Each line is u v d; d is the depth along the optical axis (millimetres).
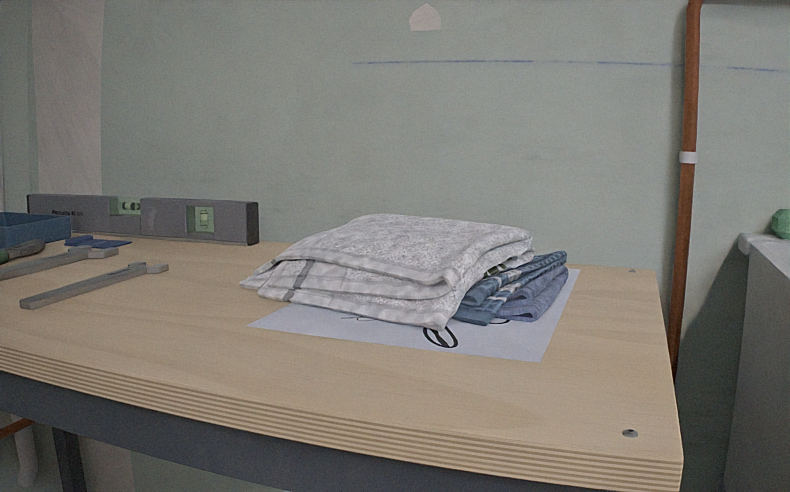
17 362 394
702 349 735
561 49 727
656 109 707
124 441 387
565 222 759
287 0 815
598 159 736
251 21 835
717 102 685
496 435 301
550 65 734
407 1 769
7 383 417
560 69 731
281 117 844
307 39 816
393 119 800
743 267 706
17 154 973
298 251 551
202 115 880
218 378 362
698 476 760
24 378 409
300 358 400
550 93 739
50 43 946
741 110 679
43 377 388
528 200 768
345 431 324
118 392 368
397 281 488
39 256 691
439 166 793
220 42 854
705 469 756
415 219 600
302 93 830
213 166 888
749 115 677
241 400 340
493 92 758
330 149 831
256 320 477
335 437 326
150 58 892
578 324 482
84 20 918
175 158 905
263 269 577
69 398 397
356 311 492
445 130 783
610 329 470
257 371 375
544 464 295
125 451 1038
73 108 950
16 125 964
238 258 704
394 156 808
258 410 337
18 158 976
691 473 762
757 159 682
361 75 803
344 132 822
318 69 818
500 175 773
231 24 844
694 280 725
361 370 383
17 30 940
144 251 734
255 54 841
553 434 302
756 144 680
